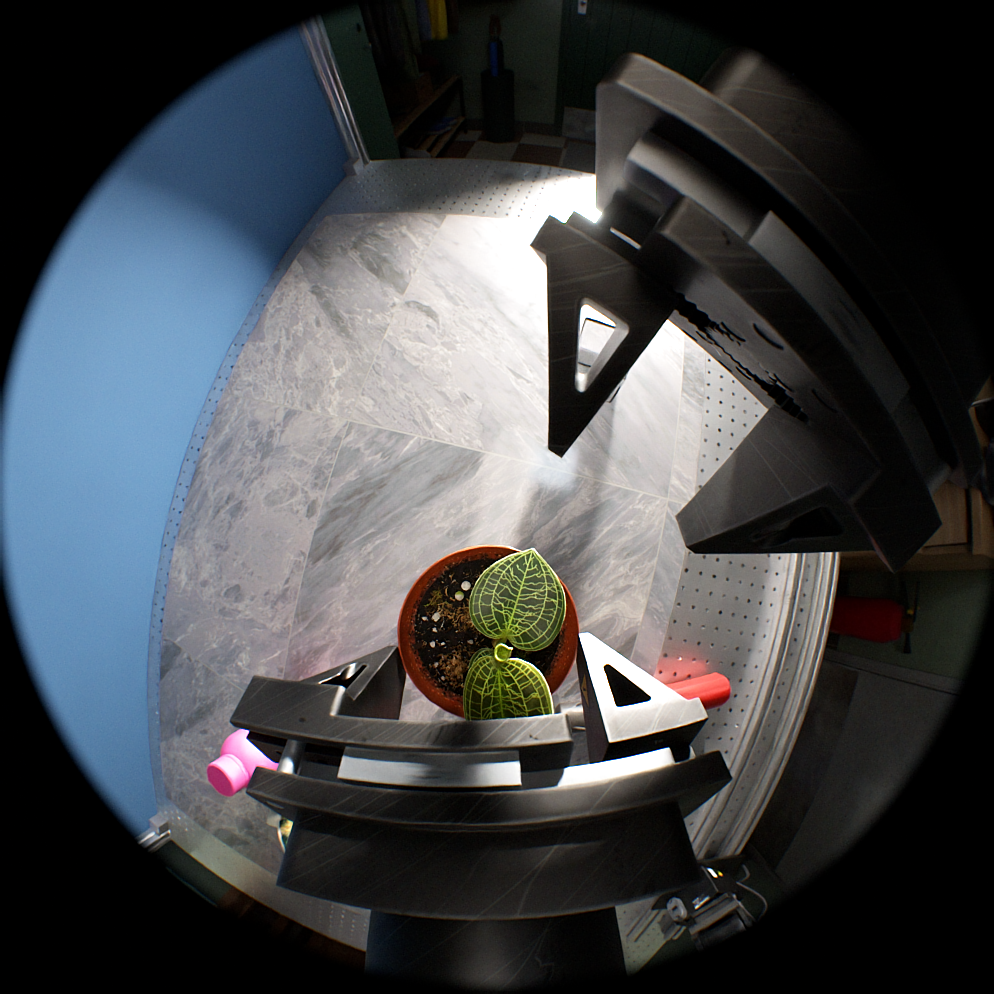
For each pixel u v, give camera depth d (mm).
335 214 605
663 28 693
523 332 514
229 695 421
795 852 579
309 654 435
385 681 101
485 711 106
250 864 342
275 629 443
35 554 213
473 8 768
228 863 337
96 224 187
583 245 57
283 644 438
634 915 310
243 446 500
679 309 73
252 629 443
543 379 498
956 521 354
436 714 415
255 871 338
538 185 593
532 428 484
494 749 60
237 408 515
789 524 66
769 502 63
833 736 744
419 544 460
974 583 395
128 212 225
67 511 270
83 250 188
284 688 72
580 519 458
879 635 645
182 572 463
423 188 606
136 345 340
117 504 367
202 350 481
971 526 316
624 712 85
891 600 657
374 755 59
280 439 499
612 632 428
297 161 478
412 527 465
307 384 515
